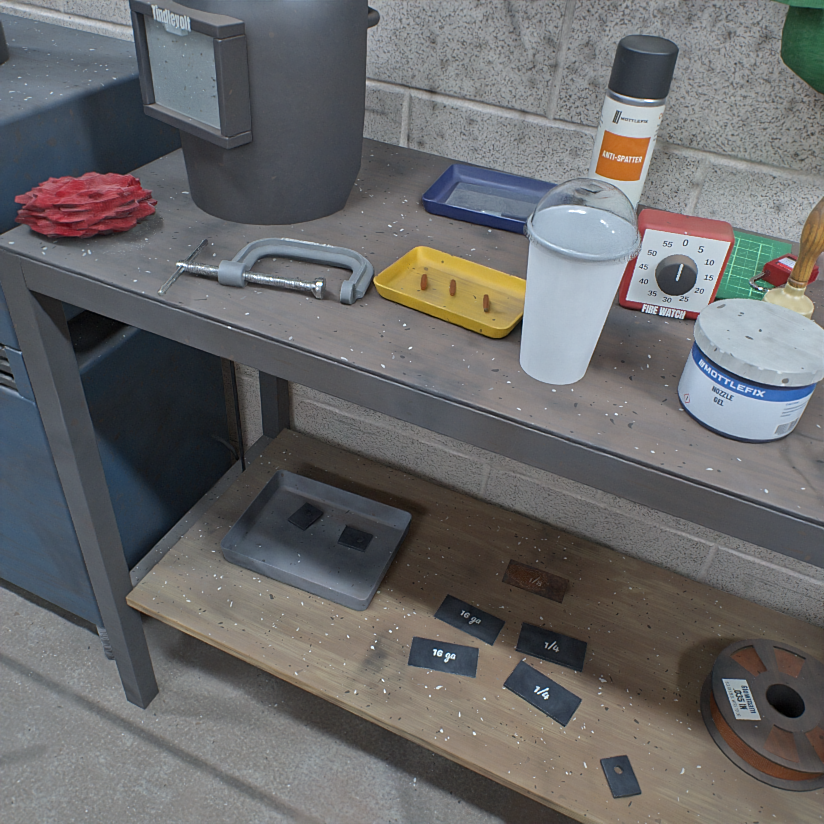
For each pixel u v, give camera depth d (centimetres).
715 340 61.0
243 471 143.6
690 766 104.4
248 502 135.9
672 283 74.2
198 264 76.8
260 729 135.1
